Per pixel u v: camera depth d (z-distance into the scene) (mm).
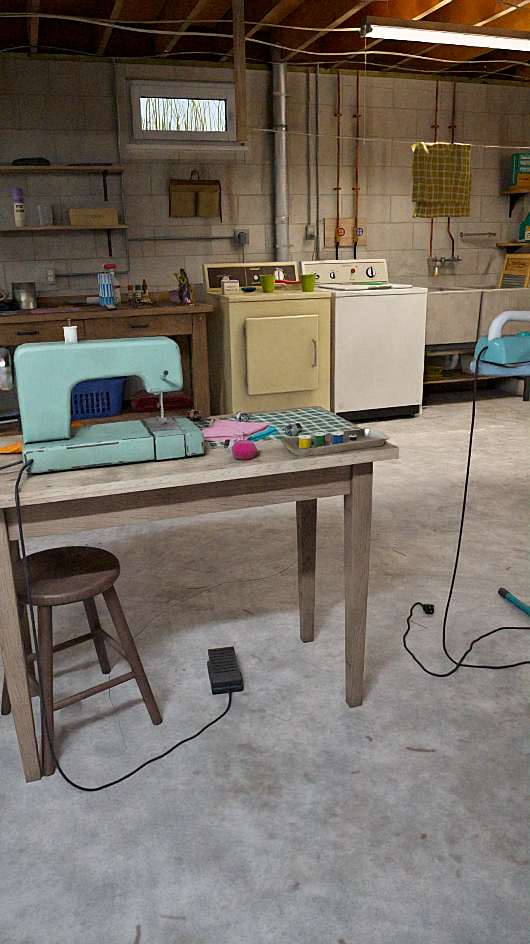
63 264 4721
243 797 1615
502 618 2358
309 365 4599
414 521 3198
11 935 1288
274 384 4560
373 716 1885
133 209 4762
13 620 1536
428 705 1923
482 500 3435
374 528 3130
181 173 4793
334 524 3185
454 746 1762
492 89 5324
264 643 2246
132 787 1652
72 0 4094
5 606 1521
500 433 4617
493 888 1364
